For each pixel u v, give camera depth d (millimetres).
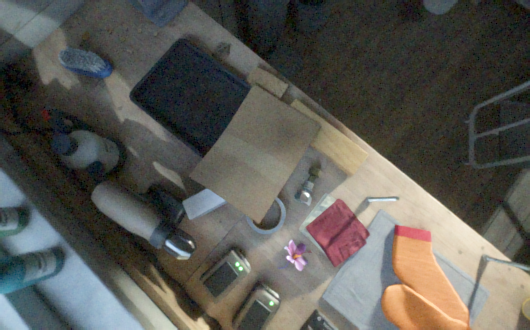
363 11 1752
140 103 658
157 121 628
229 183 545
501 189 1501
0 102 681
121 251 541
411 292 561
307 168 635
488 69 1654
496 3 1751
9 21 635
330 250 581
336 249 587
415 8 1751
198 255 597
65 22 728
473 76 1646
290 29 1732
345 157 608
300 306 573
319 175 607
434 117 1594
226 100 670
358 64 1674
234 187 544
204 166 578
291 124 613
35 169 572
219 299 536
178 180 633
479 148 1551
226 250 599
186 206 543
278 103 631
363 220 608
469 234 598
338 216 602
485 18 1729
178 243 409
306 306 572
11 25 644
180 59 696
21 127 658
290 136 597
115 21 726
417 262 577
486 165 1336
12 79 648
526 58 1666
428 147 1557
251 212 542
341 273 582
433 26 1722
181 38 673
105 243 538
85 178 637
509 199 1489
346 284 578
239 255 573
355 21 1738
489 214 1473
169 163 642
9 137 588
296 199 593
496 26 1716
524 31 1705
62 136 500
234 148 590
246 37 1635
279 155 568
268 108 626
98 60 651
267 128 606
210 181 552
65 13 722
